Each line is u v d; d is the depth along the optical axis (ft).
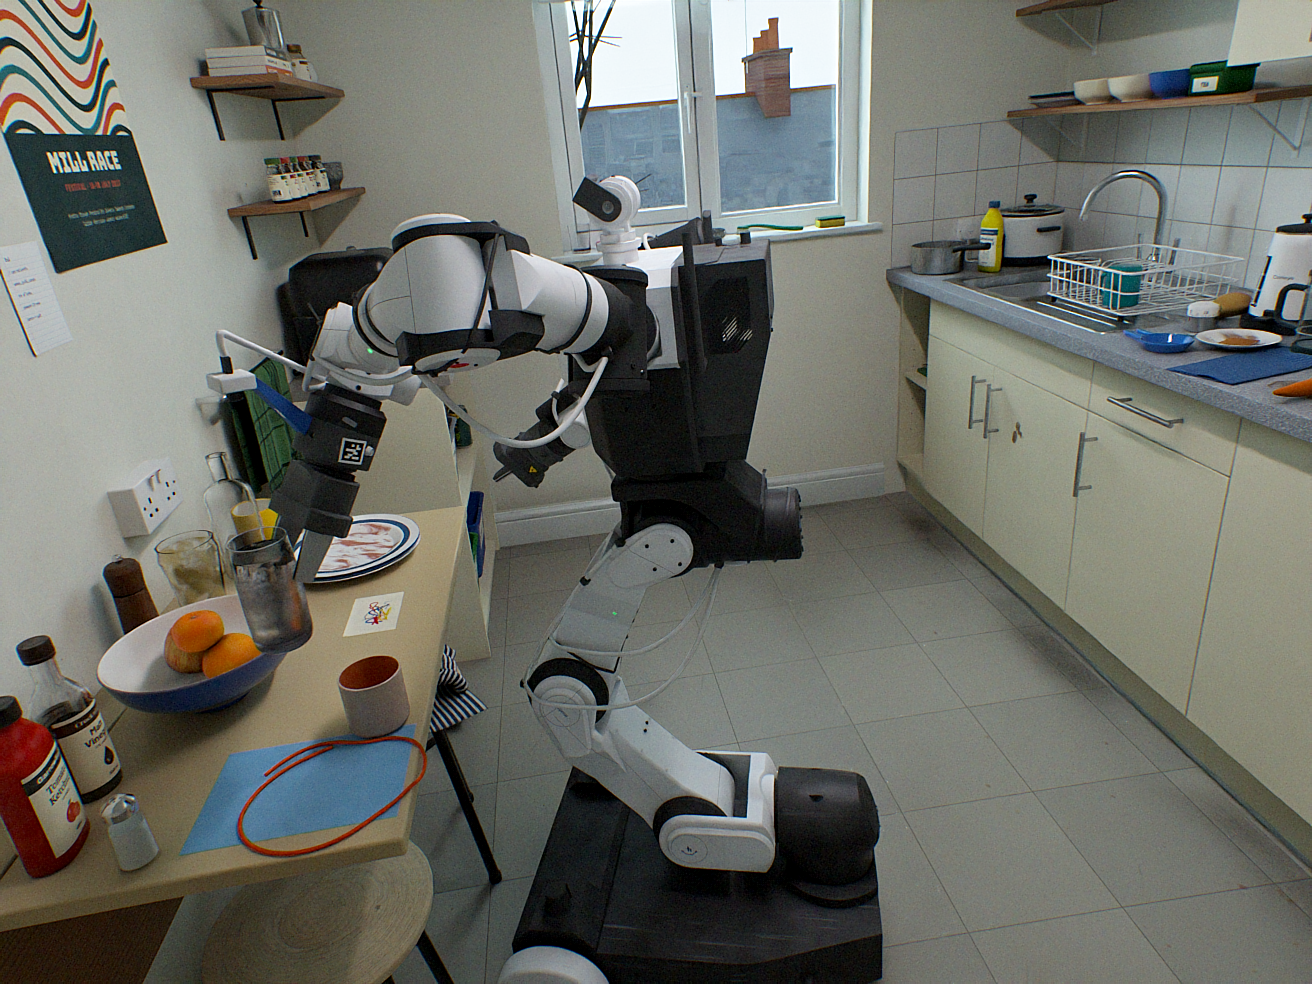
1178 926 5.285
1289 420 4.866
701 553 4.293
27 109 4.306
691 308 3.561
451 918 5.740
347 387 3.150
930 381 9.693
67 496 4.172
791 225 10.262
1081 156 9.607
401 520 5.564
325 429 3.111
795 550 4.244
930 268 9.590
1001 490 8.409
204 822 3.307
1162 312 7.211
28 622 3.782
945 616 8.561
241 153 7.264
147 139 5.561
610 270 3.196
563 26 9.199
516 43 8.834
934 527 10.371
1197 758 6.489
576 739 4.733
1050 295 8.096
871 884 4.962
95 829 3.334
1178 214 8.285
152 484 4.698
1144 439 6.257
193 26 6.631
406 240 2.465
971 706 7.270
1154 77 7.506
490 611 9.401
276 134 8.324
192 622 3.879
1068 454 7.212
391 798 3.327
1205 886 5.526
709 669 8.056
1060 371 7.174
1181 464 5.921
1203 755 6.429
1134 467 6.405
